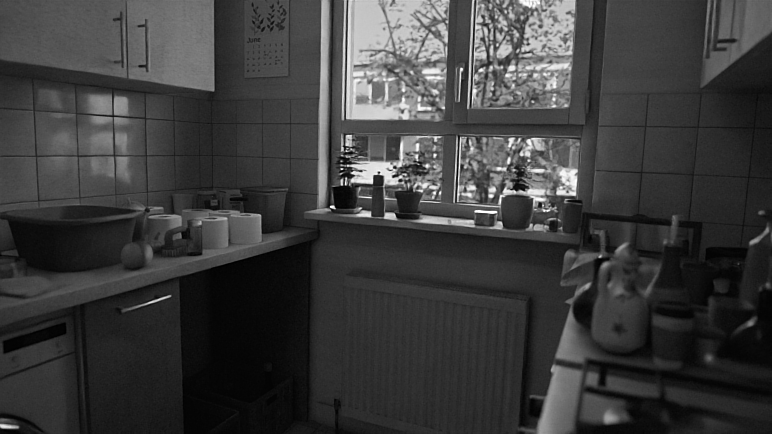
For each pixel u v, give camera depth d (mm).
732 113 1567
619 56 1690
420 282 2029
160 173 2181
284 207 2187
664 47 1633
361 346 2101
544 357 1897
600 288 922
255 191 2059
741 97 1553
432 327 1959
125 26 1616
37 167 1707
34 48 1367
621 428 539
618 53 1691
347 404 2159
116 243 1488
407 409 2043
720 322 903
